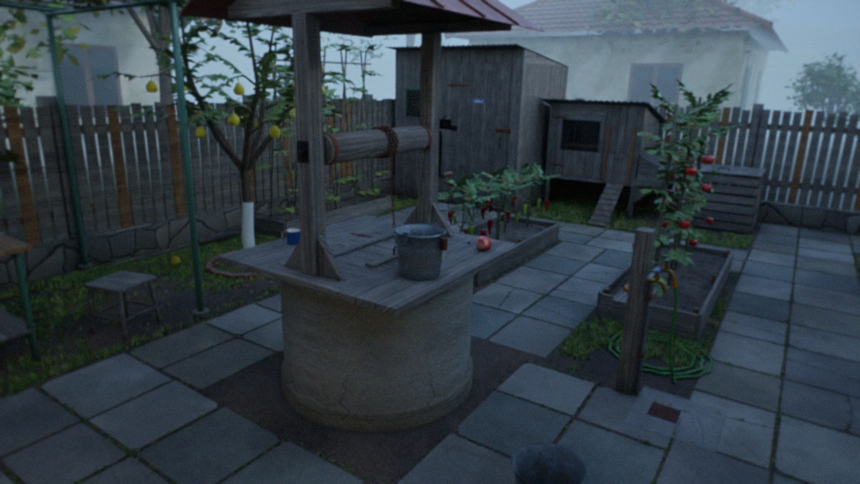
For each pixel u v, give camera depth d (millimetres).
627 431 2850
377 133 2903
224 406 3001
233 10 2647
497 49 7265
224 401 3047
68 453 2596
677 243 4511
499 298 4591
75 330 3862
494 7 2815
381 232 3513
